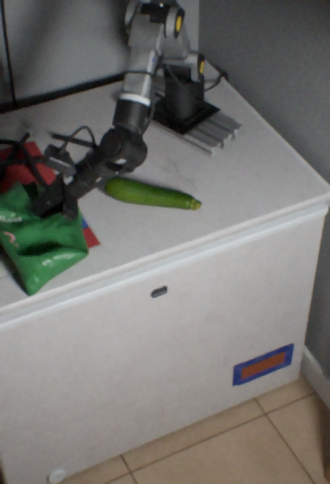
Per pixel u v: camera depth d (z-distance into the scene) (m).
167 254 1.725
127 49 2.188
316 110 1.857
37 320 1.695
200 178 1.873
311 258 1.978
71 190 1.609
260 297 1.988
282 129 2.018
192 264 1.799
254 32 1.989
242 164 1.906
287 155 1.926
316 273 2.101
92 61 2.164
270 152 1.935
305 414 2.246
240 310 1.986
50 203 1.632
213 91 2.103
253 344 2.103
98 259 1.701
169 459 2.155
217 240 1.803
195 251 1.787
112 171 1.587
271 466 2.140
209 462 2.148
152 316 1.852
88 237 1.742
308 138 1.925
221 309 1.950
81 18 2.072
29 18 2.010
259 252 1.876
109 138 1.563
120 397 1.994
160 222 1.775
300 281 2.019
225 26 2.108
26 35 2.035
